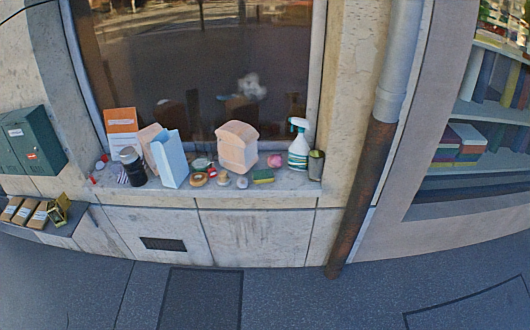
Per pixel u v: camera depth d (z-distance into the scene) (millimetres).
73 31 891
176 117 2326
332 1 817
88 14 900
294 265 1625
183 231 1384
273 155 1187
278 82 2583
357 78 845
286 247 1477
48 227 1057
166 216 1301
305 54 2391
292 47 2348
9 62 708
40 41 736
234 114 2319
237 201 1234
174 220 1321
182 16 1749
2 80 753
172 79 2085
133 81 2136
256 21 2186
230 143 1101
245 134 1081
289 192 1107
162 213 1285
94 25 1438
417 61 790
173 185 1105
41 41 742
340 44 775
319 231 1378
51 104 875
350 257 1582
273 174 1138
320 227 1354
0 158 896
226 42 1901
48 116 901
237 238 1415
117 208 1272
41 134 863
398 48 664
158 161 1033
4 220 1030
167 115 2309
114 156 1269
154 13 1714
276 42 2317
